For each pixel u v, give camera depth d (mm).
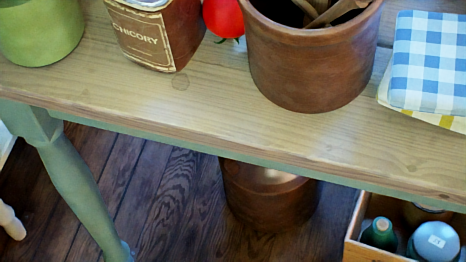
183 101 851
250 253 1580
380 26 876
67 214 1662
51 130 1046
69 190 1193
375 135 808
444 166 783
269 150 814
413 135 804
